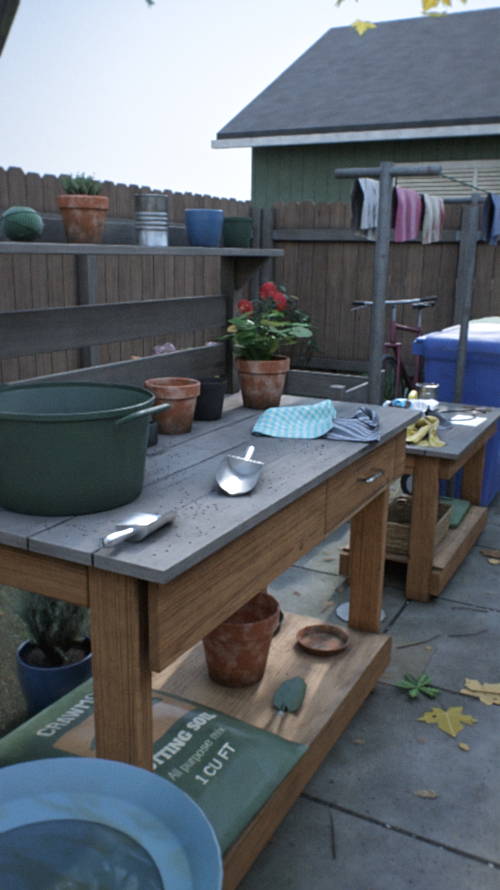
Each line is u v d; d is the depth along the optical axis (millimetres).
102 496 1218
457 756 2001
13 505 1212
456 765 1965
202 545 1097
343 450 1642
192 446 1652
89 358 5112
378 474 1793
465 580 3089
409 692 2289
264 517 1265
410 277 6533
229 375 2260
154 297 5809
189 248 1735
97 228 1495
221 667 1915
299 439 1732
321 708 1853
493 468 3866
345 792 1859
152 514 1222
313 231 6805
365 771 1936
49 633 2025
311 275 6947
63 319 1612
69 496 1193
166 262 5889
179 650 1135
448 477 2729
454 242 6301
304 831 1731
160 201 1681
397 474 2056
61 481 1181
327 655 2089
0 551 1194
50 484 1181
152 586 1064
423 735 2085
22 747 1564
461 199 3523
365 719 2152
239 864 1449
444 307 6454
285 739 1646
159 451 1608
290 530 1450
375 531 2152
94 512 1220
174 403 1720
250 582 1323
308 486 1419
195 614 1164
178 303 1990
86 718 1629
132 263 5517
